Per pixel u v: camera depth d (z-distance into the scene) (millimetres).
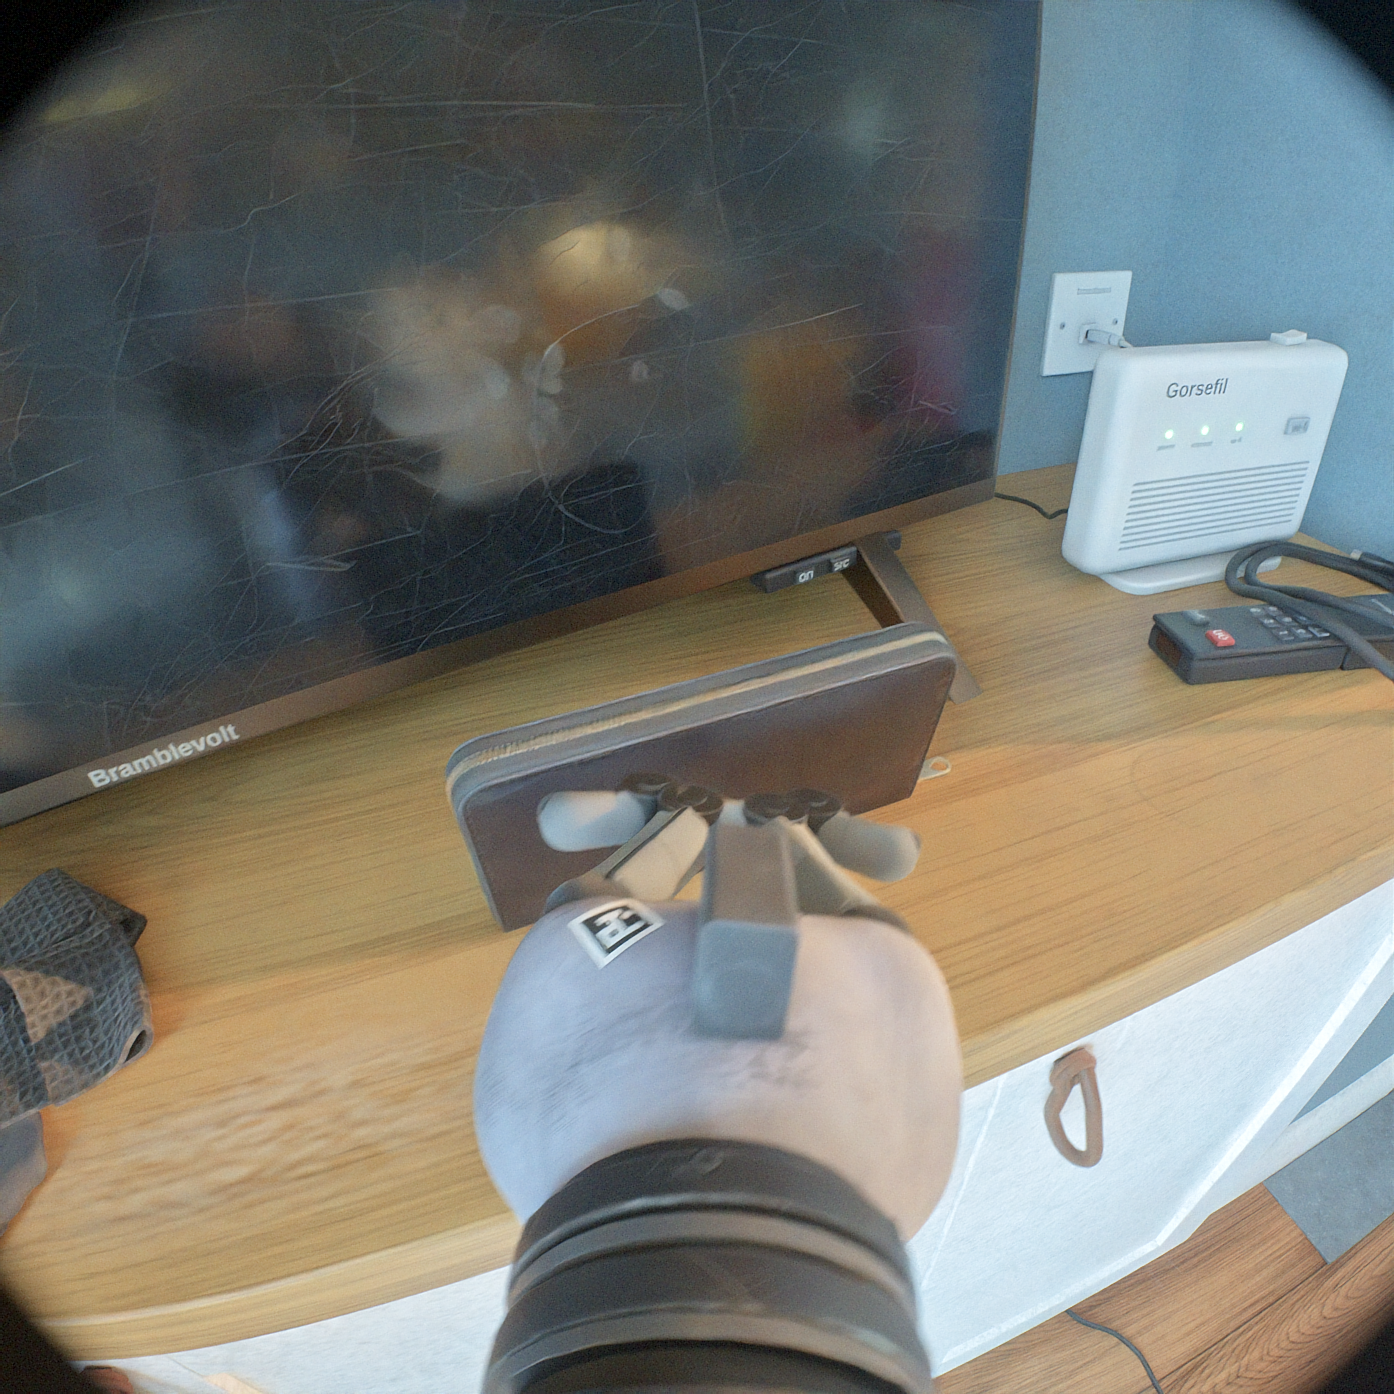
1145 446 472
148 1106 261
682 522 394
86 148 209
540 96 271
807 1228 94
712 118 306
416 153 261
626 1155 108
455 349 302
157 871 359
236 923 331
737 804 207
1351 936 469
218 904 341
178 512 278
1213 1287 912
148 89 210
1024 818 359
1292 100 493
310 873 355
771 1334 80
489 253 291
